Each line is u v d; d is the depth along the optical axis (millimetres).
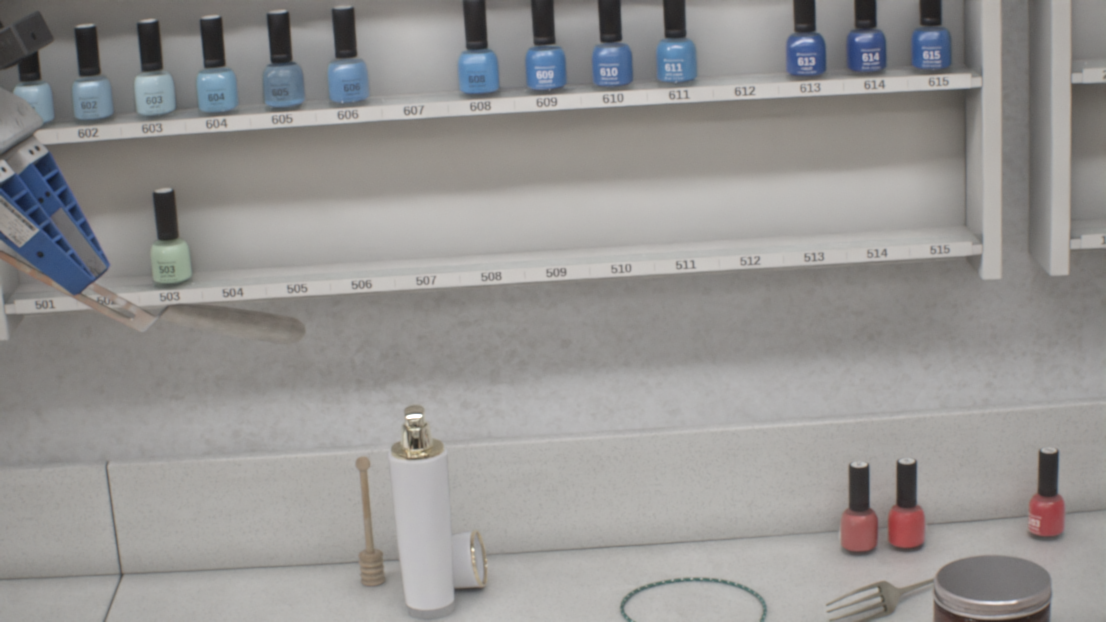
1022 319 1684
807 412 1701
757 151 1622
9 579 1702
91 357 1666
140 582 1687
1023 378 1700
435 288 1649
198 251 1630
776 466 1695
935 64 1559
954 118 1620
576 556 1698
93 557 1698
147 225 1622
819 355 1687
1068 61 1548
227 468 1679
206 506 1688
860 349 1687
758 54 1600
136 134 1539
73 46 1578
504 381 1684
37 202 1320
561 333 1674
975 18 1556
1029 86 1622
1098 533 1674
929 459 1698
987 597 1416
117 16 1572
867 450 1694
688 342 1680
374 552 1661
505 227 1633
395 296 1660
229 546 1699
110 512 1687
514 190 1624
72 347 1663
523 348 1676
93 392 1674
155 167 1608
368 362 1675
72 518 1687
